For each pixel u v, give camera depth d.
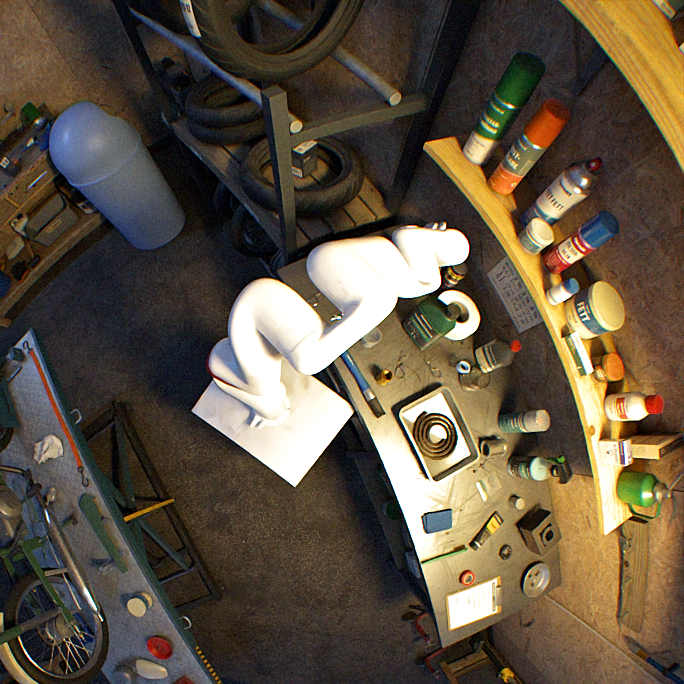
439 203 0.488
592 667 0.626
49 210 1.262
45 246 1.449
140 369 1.798
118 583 1.368
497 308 0.591
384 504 1.508
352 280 0.304
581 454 0.534
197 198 1.383
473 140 0.207
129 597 1.374
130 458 1.967
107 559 1.347
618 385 0.307
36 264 1.489
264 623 2.072
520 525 0.798
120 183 0.904
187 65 0.618
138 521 1.605
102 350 1.810
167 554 2.088
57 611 1.040
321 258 0.308
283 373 0.910
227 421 0.987
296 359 0.386
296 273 0.759
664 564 0.309
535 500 0.763
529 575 0.811
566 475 0.517
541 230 0.239
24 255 1.491
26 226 1.272
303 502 1.812
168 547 1.869
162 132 1.093
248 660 2.182
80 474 1.267
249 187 0.668
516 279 0.448
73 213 1.280
